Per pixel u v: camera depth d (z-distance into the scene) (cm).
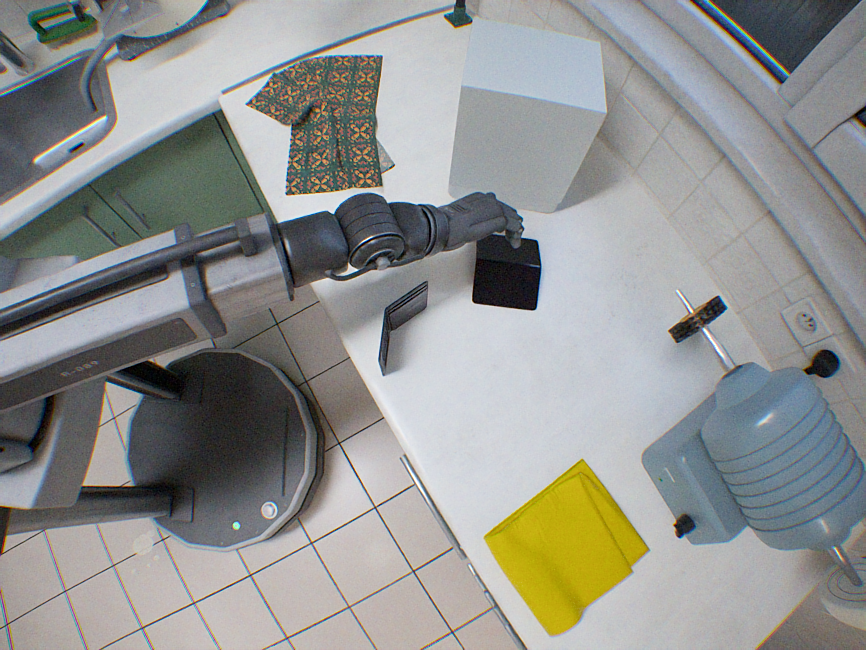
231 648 125.8
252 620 129.7
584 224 77.4
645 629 56.8
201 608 129.5
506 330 70.6
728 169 60.8
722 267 71.9
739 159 55.1
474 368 68.5
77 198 84.7
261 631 128.7
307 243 45.0
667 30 61.9
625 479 64.0
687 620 57.1
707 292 74.6
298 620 130.9
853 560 46.4
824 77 44.0
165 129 82.8
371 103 83.9
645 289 74.1
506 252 72.5
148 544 134.8
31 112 91.4
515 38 56.9
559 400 67.5
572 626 53.4
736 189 61.3
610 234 77.1
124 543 134.0
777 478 42.6
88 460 52.6
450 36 91.8
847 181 47.7
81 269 38.1
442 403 66.6
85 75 84.6
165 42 90.2
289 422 127.4
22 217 75.4
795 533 41.6
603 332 71.2
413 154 80.4
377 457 149.6
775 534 43.9
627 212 78.8
